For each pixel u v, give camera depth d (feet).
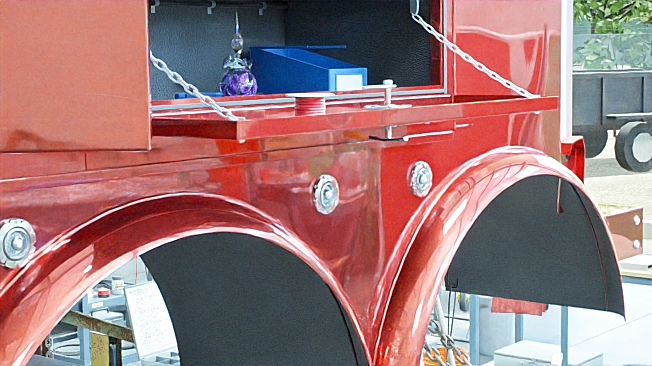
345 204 9.146
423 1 9.957
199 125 6.629
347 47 10.470
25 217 6.870
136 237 7.207
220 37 10.251
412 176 9.767
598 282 12.686
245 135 6.505
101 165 7.043
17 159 6.583
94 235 7.097
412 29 10.047
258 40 10.620
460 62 10.264
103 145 5.527
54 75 5.489
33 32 5.467
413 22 10.035
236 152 7.920
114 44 5.482
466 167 10.392
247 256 9.328
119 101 5.509
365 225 9.354
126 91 5.505
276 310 9.653
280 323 9.714
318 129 6.979
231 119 6.677
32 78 5.488
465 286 13.752
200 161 7.668
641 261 19.206
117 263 7.052
